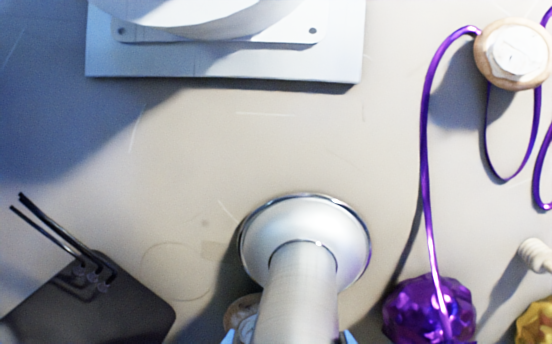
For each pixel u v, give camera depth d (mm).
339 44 231
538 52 190
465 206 259
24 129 270
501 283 273
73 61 254
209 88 252
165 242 283
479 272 271
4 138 273
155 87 255
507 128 243
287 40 228
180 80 252
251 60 237
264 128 256
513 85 209
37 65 256
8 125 270
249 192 268
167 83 253
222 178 267
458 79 238
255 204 270
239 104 254
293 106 251
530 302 275
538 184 249
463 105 242
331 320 169
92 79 256
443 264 272
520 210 257
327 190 264
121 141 266
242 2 158
